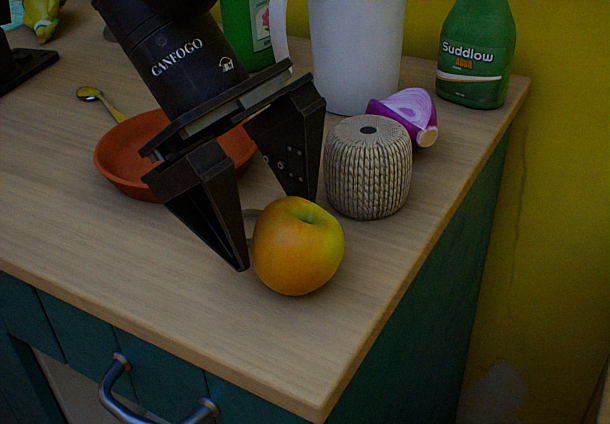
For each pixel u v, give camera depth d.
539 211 0.840
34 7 0.893
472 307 0.938
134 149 0.605
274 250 0.391
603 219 0.797
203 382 0.457
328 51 0.620
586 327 0.907
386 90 0.648
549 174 0.801
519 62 0.740
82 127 0.663
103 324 0.493
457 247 0.684
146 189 0.515
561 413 1.034
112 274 0.463
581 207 0.804
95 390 0.779
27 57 0.801
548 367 0.991
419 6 0.766
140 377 0.515
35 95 0.736
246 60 0.751
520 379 1.040
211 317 0.423
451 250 0.658
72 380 0.736
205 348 0.400
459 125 0.635
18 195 0.558
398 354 0.571
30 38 0.902
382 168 0.469
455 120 0.644
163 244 0.491
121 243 0.494
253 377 0.383
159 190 0.389
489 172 0.731
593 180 0.774
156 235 0.501
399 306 0.522
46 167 0.596
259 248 0.399
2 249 0.493
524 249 0.888
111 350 0.515
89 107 0.703
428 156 0.586
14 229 0.515
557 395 1.016
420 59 0.782
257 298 0.436
